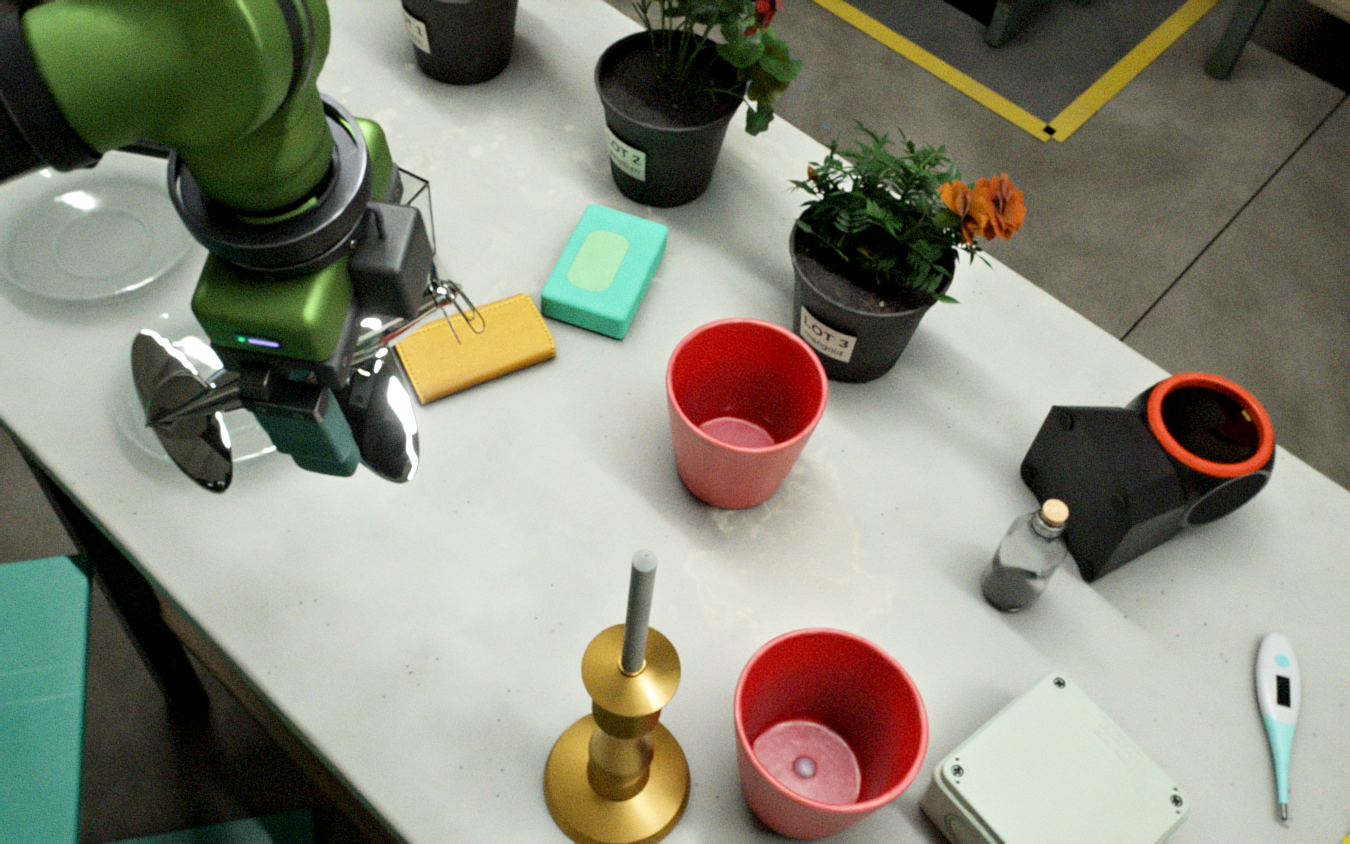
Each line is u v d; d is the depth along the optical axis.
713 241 1.040
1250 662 0.859
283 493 0.874
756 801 0.737
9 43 0.366
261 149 0.417
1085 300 2.156
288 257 0.448
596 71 0.997
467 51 1.087
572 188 1.062
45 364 0.919
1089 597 0.878
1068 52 2.531
